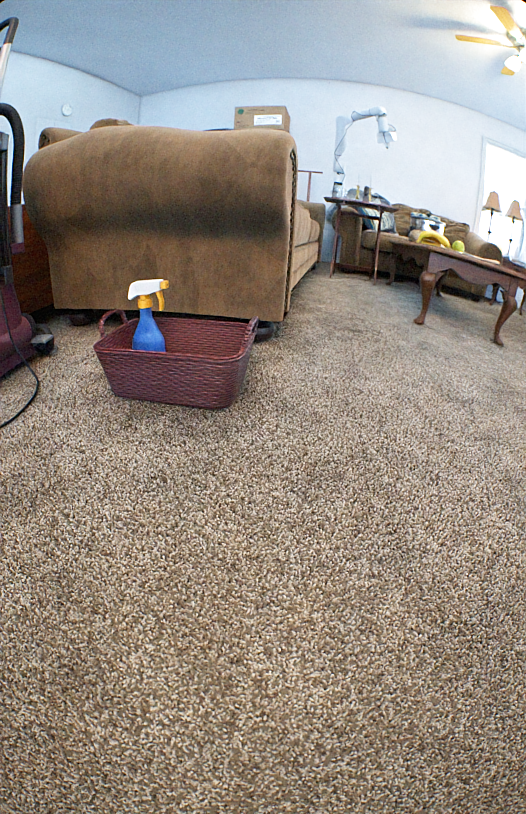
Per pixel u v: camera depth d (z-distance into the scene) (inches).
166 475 19.19
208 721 7.97
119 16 36.65
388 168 111.22
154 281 24.80
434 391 31.05
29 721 6.04
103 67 68.20
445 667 9.36
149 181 25.42
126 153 23.80
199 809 4.74
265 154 22.51
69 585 12.02
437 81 68.72
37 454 19.02
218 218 28.35
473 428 25.58
